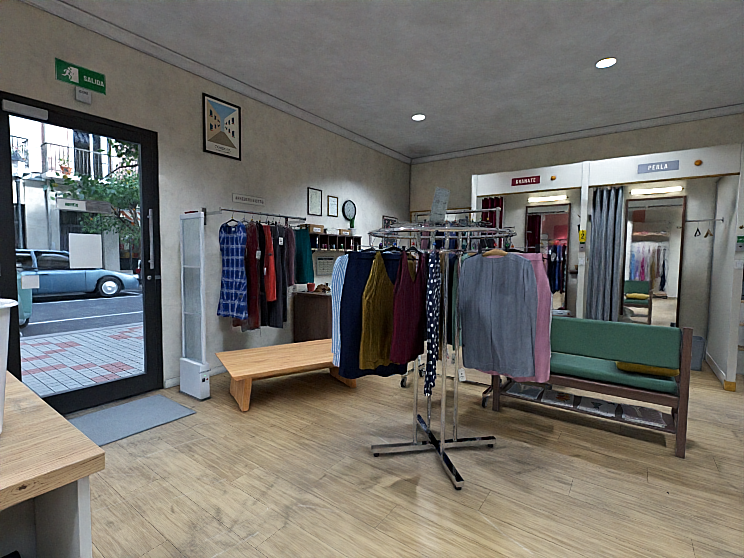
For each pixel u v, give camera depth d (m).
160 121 3.139
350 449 2.269
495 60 3.228
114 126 2.877
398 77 3.553
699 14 2.593
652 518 1.694
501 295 1.791
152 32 2.874
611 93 3.847
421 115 4.490
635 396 2.334
